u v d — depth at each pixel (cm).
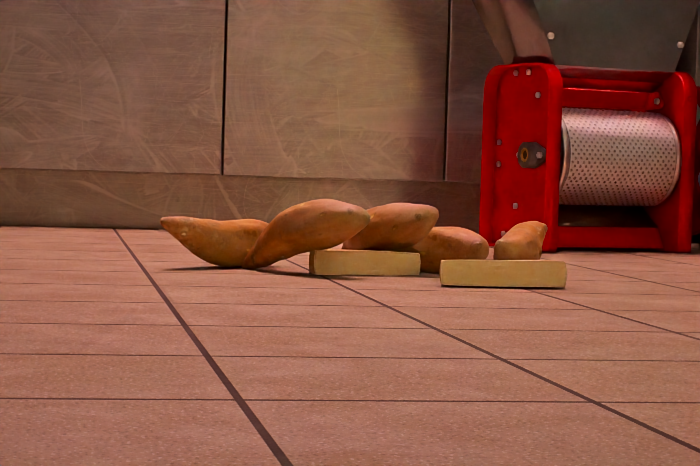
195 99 297.9
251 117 299.8
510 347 120.8
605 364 111.9
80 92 294.4
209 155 298.8
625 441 80.2
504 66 272.1
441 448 76.5
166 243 253.2
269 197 307.0
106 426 79.8
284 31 300.0
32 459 70.6
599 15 266.2
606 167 264.6
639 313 153.4
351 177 303.4
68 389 92.0
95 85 294.8
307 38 300.8
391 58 303.6
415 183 311.6
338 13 301.6
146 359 106.8
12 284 164.6
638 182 268.3
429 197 312.2
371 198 310.3
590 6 265.3
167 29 296.4
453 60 305.6
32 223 299.9
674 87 273.0
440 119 305.7
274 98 300.3
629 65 269.1
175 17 296.6
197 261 210.9
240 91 299.2
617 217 275.7
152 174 303.2
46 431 77.9
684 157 271.3
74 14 293.5
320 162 302.3
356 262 193.6
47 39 293.0
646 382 103.0
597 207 276.6
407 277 193.0
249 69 299.3
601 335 131.7
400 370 105.2
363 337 124.6
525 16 264.8
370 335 126.2
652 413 89.8
